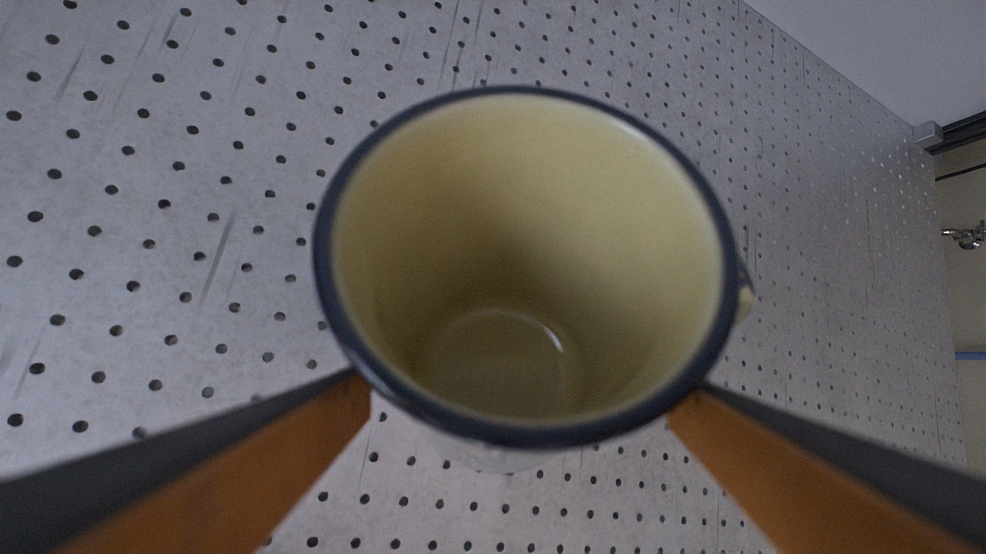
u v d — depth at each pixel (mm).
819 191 585
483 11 393
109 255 249
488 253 155
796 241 543
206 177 277
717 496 416
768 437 60
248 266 287
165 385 250
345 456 284
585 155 113
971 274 1400
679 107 489
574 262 146
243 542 53
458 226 136
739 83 547
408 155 103
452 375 169
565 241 141
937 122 728
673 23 510
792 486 54
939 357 651
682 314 93
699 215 95
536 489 338
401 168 104
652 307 110
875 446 54
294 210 296
